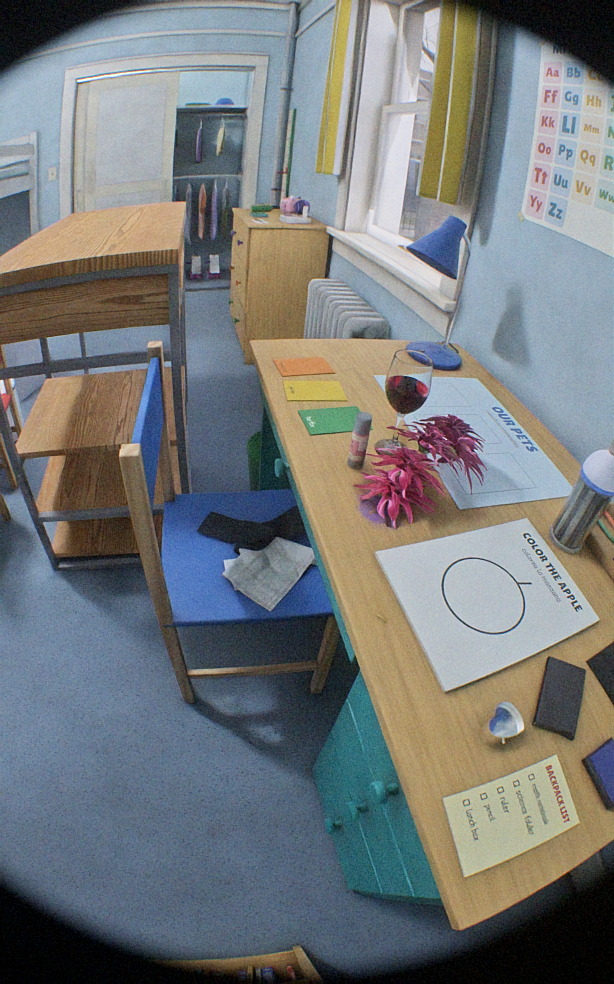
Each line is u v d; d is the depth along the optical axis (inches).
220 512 42.01
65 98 83.15
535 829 12.24
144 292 35.63
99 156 102.15
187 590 35.03
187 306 129.35
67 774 34.01
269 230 81.83
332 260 88.38
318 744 40.83
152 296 36.07
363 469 29.43
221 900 26.43
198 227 145.64
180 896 26.13
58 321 35.04
